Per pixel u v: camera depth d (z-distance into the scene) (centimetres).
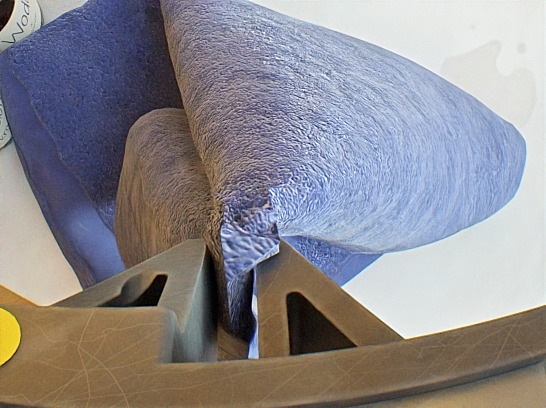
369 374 5.8
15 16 26.0
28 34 27.9
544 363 5.5
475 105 24.7
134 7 27.7
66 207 25.2
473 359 5.6
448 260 25.1
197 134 16.0
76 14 27.4
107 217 25.3
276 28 21.0
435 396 5.5
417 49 28.0
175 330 7.0
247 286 10.8
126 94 26.9
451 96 23.6
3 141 27.2
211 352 10.0
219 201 11.8
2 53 25.8
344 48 21.8
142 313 7.1
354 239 16.7
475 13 28.2
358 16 28.6
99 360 6.5
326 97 16.3
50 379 6.2
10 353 6.5
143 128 21.0
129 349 6.6
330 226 13.8
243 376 6.1
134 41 27.6
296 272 10.4
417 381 5.5
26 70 25.5
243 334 10.8
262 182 12.2
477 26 28.0
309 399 5.6
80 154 25.4
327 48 20.9
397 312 24.6
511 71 27.2
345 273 24.9
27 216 27.3
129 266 20.9
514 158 24.5
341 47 21.8
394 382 5.6
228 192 12.1
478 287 24.5
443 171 19.5
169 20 22.4
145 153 19.1
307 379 5.9
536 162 25.9
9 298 64.6
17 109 25.3
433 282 24.9
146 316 7.0
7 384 6.1
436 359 5.7
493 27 27.9
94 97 26.3
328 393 5.7
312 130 14.3
